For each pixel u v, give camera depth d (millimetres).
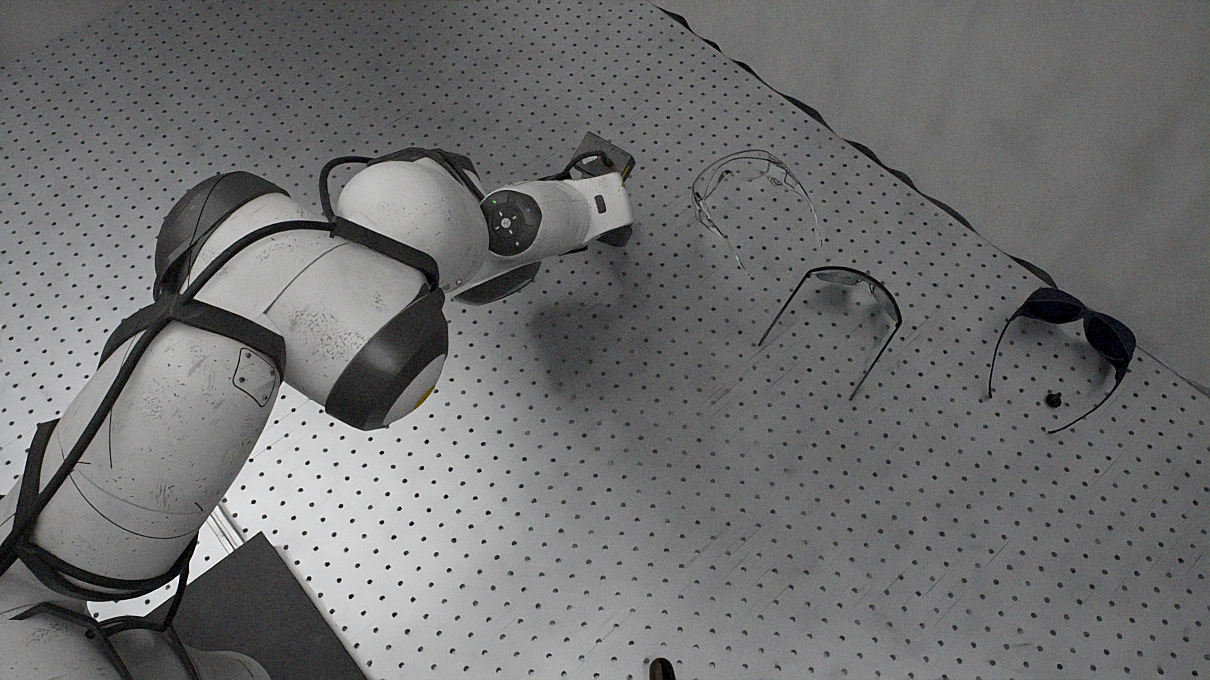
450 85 1411
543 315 1184
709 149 1332
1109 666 943
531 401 1117
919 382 1123
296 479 1068
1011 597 982
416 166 670
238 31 1486
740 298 1193
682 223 1260
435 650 963
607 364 1143
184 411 521
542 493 1054
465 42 1463
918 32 1122
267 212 597
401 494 1056
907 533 1021
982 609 976
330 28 1486
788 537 1021
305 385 600
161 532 553
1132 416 1093
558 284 1209
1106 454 1068
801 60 1320
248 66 1445
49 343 1173
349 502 1052
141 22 1502
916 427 1090
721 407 1109
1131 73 937
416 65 1436
